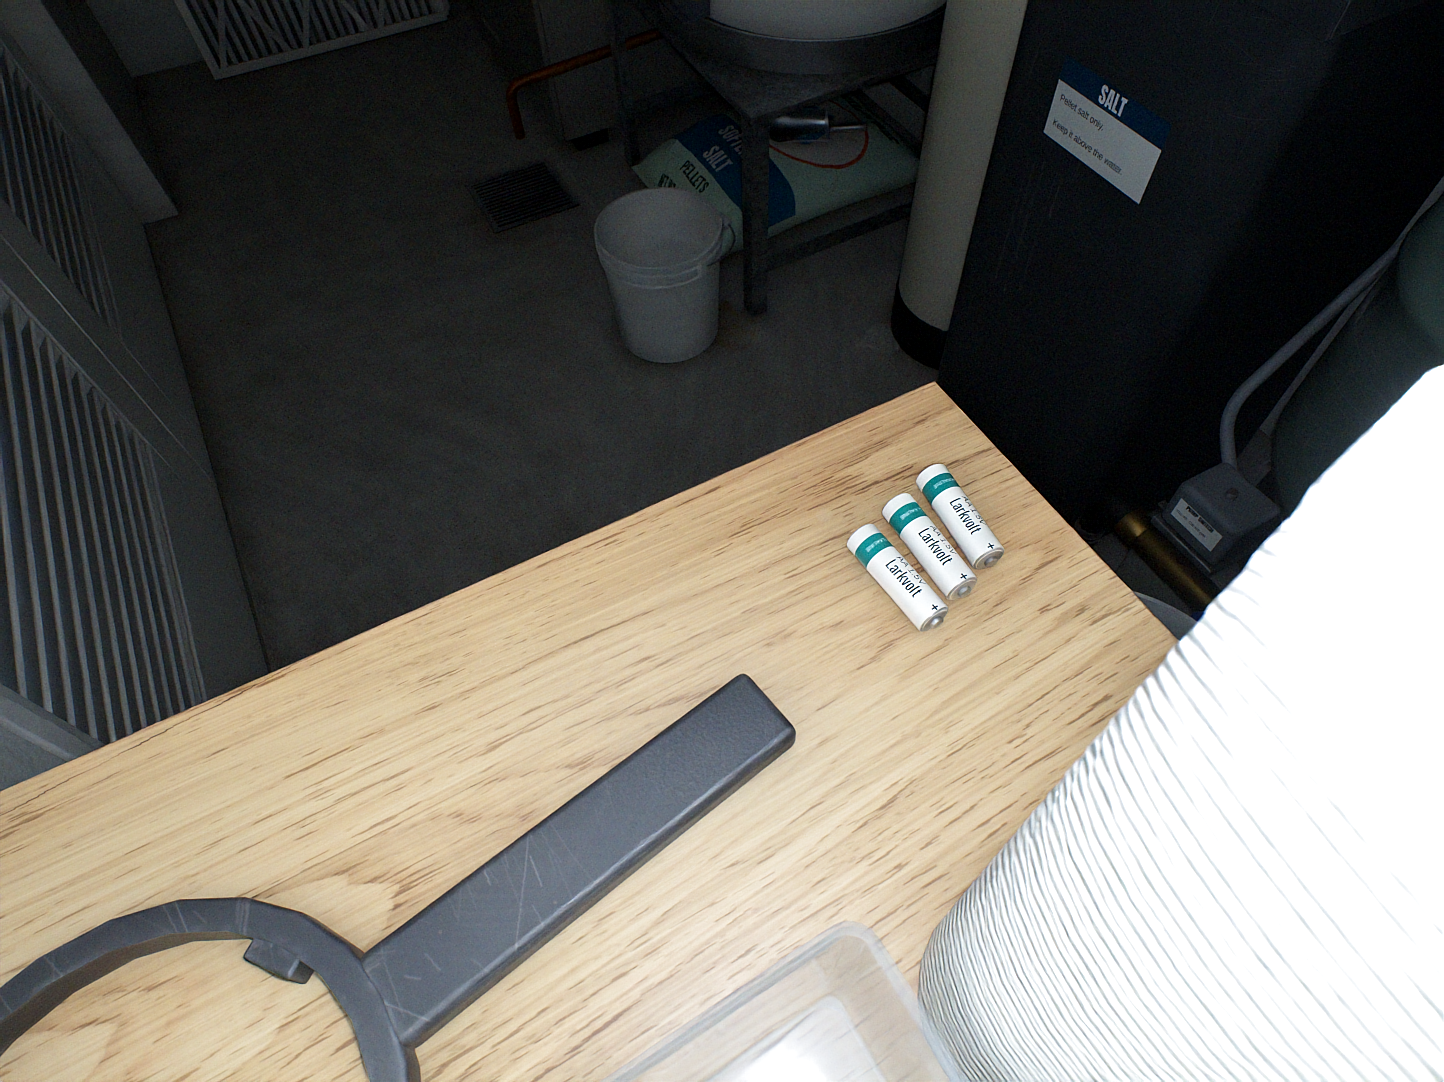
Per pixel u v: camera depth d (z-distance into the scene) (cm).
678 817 29.6
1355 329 95.1
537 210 198.9
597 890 28.5
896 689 33.5
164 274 189.8
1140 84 91.6
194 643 111.7
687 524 38.0
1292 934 9.1
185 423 154.8
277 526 152.2
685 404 165.7
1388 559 7.3
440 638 35.2
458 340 176.8
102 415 122.8
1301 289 110.8
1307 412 101.6
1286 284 107.5
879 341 173.8
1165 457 132.2
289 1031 27.7
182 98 227.7
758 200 156.9
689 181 192.8
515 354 174.2
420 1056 27.2
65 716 77.6
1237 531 95.1
